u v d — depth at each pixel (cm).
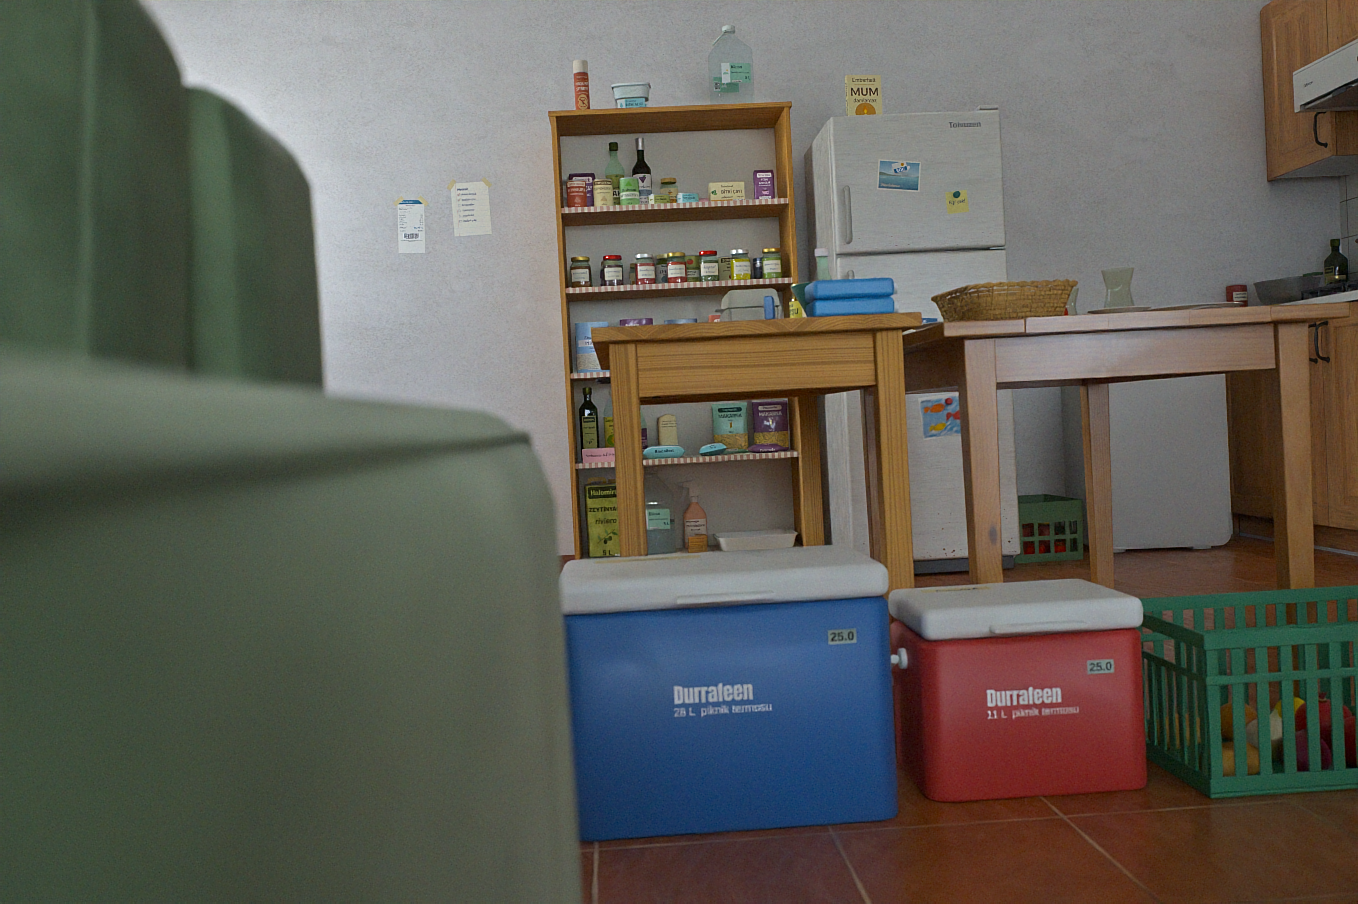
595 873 161.5
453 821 21.7
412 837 18.3
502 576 31.4
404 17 488.3
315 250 67.4
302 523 17.3
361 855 15.2
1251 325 228.4
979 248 432.4
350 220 488.8
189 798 10.6
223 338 56.1
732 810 174.3
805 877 156.2
